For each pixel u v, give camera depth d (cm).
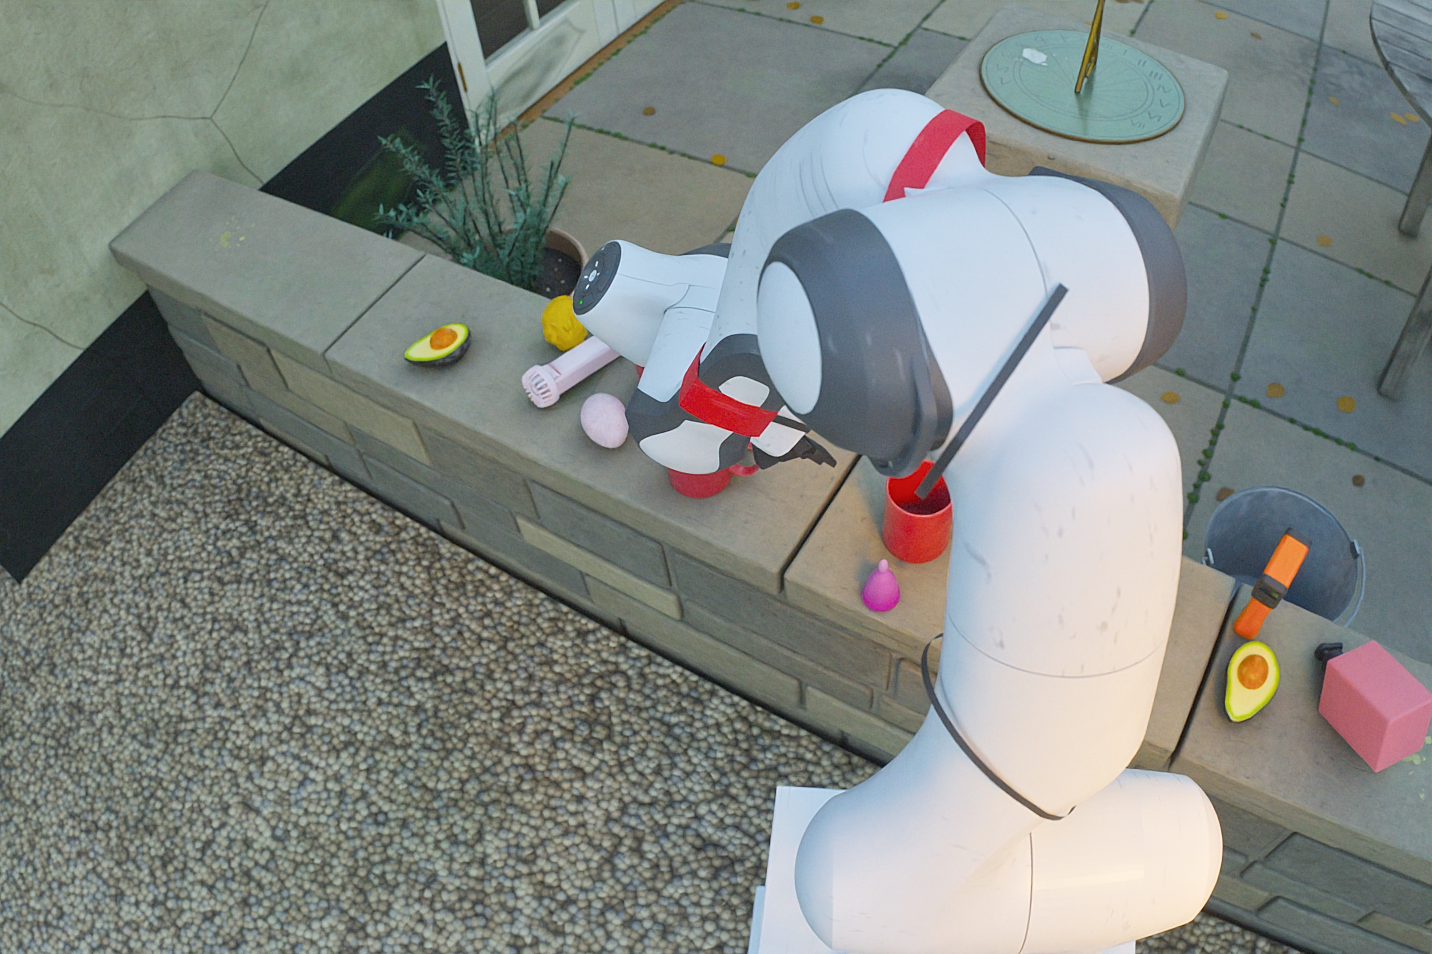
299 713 170.3
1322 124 266.9
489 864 152.2
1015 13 139.7
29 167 162.1
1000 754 47.7
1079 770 46.9
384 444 179.5
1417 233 233.7
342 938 145.2
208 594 186.9
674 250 248.0
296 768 163.9
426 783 161.3
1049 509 41.8
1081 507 41.2
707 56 302.2
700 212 256.0
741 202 257.1
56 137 164.9
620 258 86.5
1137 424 42.3
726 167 266.8
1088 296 45.5
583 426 139.0
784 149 58.0
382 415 168.9
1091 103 123.7
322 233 176.4
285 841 155.7
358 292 165.3
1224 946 132.1
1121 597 42.4
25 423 181.7
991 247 44.5
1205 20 304.7
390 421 168.7
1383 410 201.4
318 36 211.9
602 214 258.9
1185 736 108.9
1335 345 213.9
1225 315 222.0
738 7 320.4
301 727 168.6
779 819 94.8
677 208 257.7
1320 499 189.6
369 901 149.0
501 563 187.6
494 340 155.2
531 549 174.9
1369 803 99.4
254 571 189.5
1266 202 245.5
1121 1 312.7
